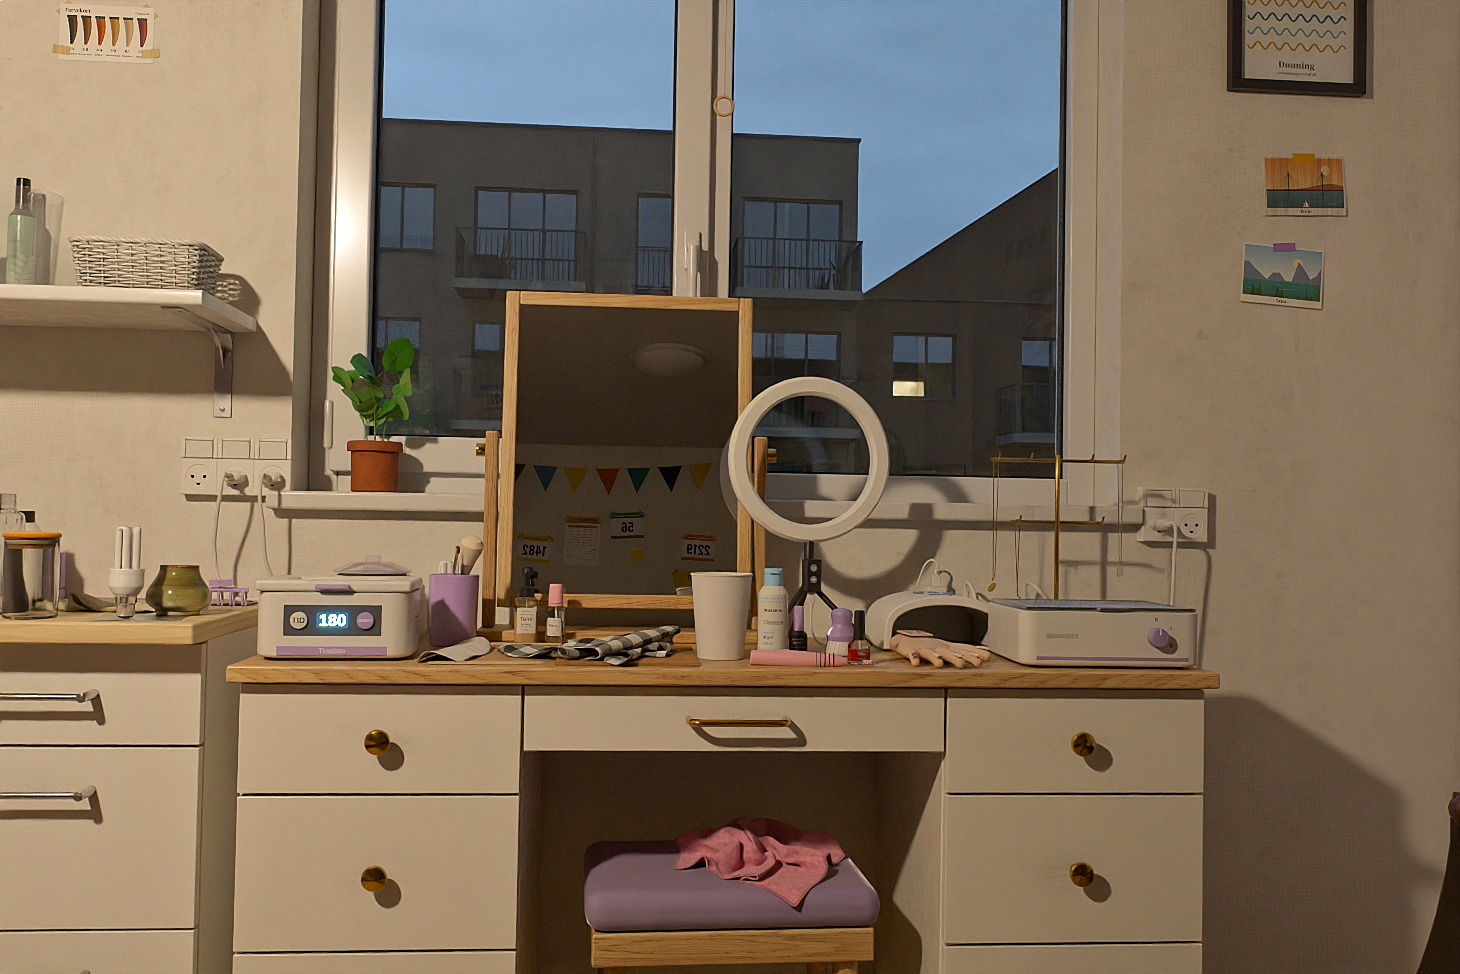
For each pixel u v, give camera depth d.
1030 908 1.691
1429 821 2.220
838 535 1.975
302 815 1.615
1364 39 2.224
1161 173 2.208
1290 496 2.213
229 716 1.789
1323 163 2.231
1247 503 2.206
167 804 1.664
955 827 1.685
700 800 2.114
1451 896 1.033
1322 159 2.232
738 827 1.834
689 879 1.732
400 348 2.090
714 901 1.676
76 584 2.038
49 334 2.044
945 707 1.700
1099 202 2.306
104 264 1.991
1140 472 2.191
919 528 2.156
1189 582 2.194
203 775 1.686
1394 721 2.219
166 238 1.880
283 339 2.075
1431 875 2.218
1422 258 2.244
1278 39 2.221
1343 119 2.238
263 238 2.076
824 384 1.974
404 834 1.625
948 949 1.681
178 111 2.070
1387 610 2.223
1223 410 2.207
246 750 1.611
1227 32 2.222
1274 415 2.214
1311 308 2.225
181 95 2.071
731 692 1.665
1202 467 2.201
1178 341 2.203
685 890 1.686
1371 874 2.209
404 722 1.628
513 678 1.620
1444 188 2.251
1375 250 2.237
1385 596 2.223
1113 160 2.243
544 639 1.955
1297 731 2.204
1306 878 2.199
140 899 1.658
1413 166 2.247
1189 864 1.711
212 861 1.727
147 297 1.796
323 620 1.651
